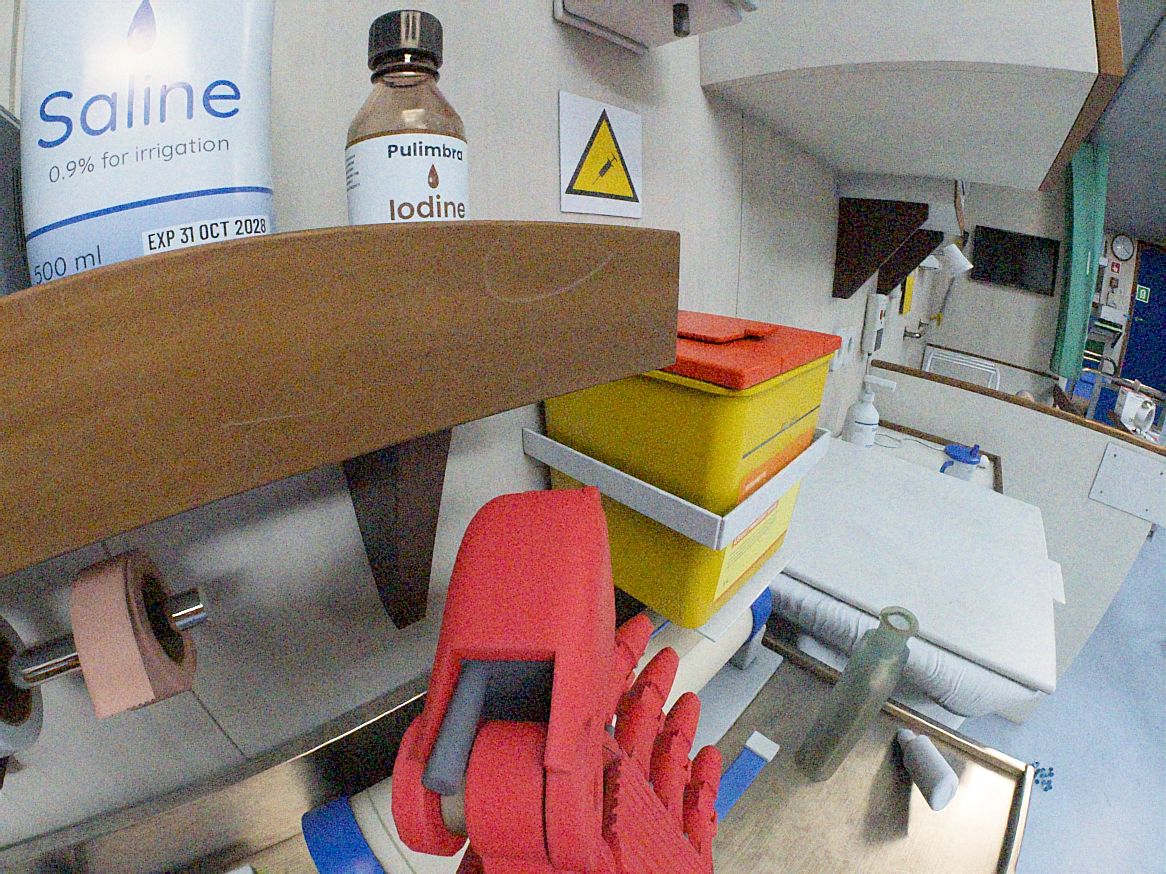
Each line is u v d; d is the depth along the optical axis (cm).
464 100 22.4
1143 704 64.4
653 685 14.6
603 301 11.8
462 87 22.0
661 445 24.4
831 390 88.2
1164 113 54.5
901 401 104.5
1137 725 59.8
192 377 5.9
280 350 6.8
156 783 18.2
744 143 42.5
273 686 24.2
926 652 33.5
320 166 18.7
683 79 33.6
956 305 219.2
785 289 58.4
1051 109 18.3
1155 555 124.6
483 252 9.0
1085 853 39.3
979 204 187.2
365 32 17.2
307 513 23.8
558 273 10.5
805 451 28.5
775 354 22.1
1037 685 24.5
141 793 17.3
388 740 29.4
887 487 59.6
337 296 7.3
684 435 22.9
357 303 7.6
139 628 10.6
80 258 6.5
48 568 13.2
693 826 10.5
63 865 10.4
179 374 5.7
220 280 5.8
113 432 5.1
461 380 9.6
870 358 111.7
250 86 8.2
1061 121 19.1
